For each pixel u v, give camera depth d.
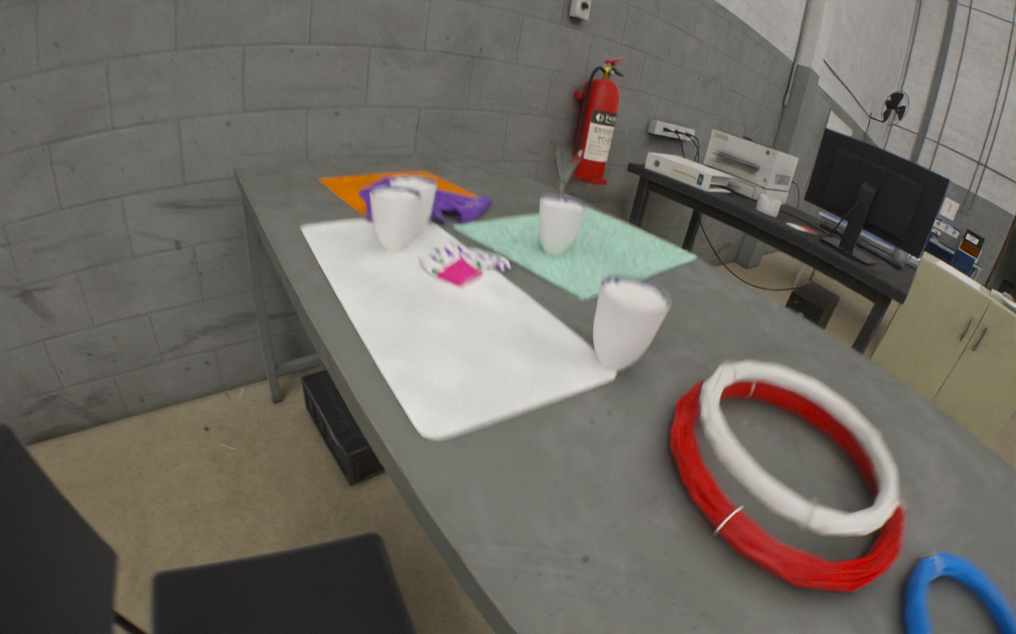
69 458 1.111
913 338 1.747
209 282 1.309
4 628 0.196
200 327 1.363
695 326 0.622
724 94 2.370
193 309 1.317
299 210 0.823
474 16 1.329
